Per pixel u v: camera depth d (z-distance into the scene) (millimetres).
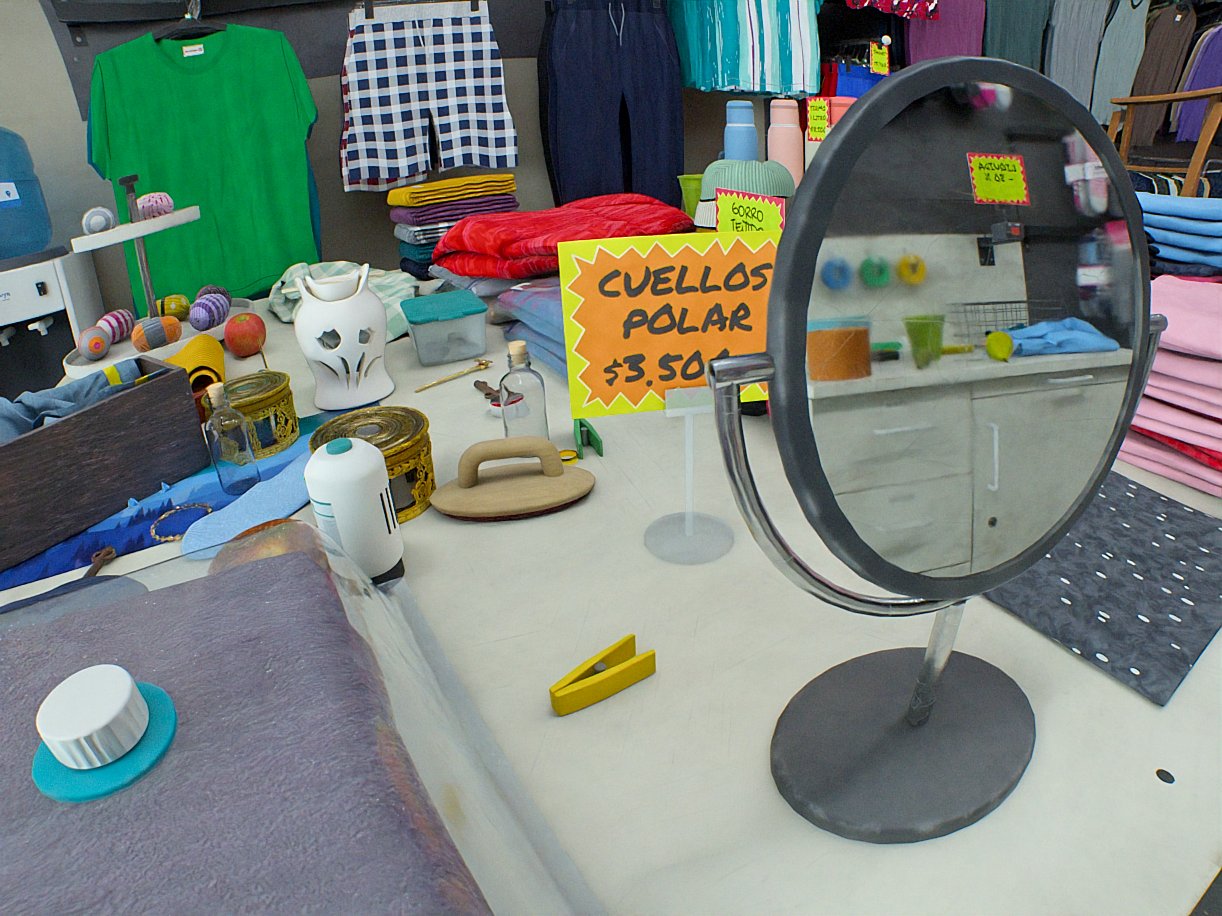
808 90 1884
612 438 643
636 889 251
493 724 341
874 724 299
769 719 332
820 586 232
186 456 614
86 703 192
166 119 1252
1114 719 289
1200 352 458
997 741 280
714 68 1781
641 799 294
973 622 378
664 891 249
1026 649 350
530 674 374
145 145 1249
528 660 385
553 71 1704
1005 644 357
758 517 210
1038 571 402
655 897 247
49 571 472
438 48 1481
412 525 524
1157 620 339
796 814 278
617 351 419
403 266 1481
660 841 273
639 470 584
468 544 496
